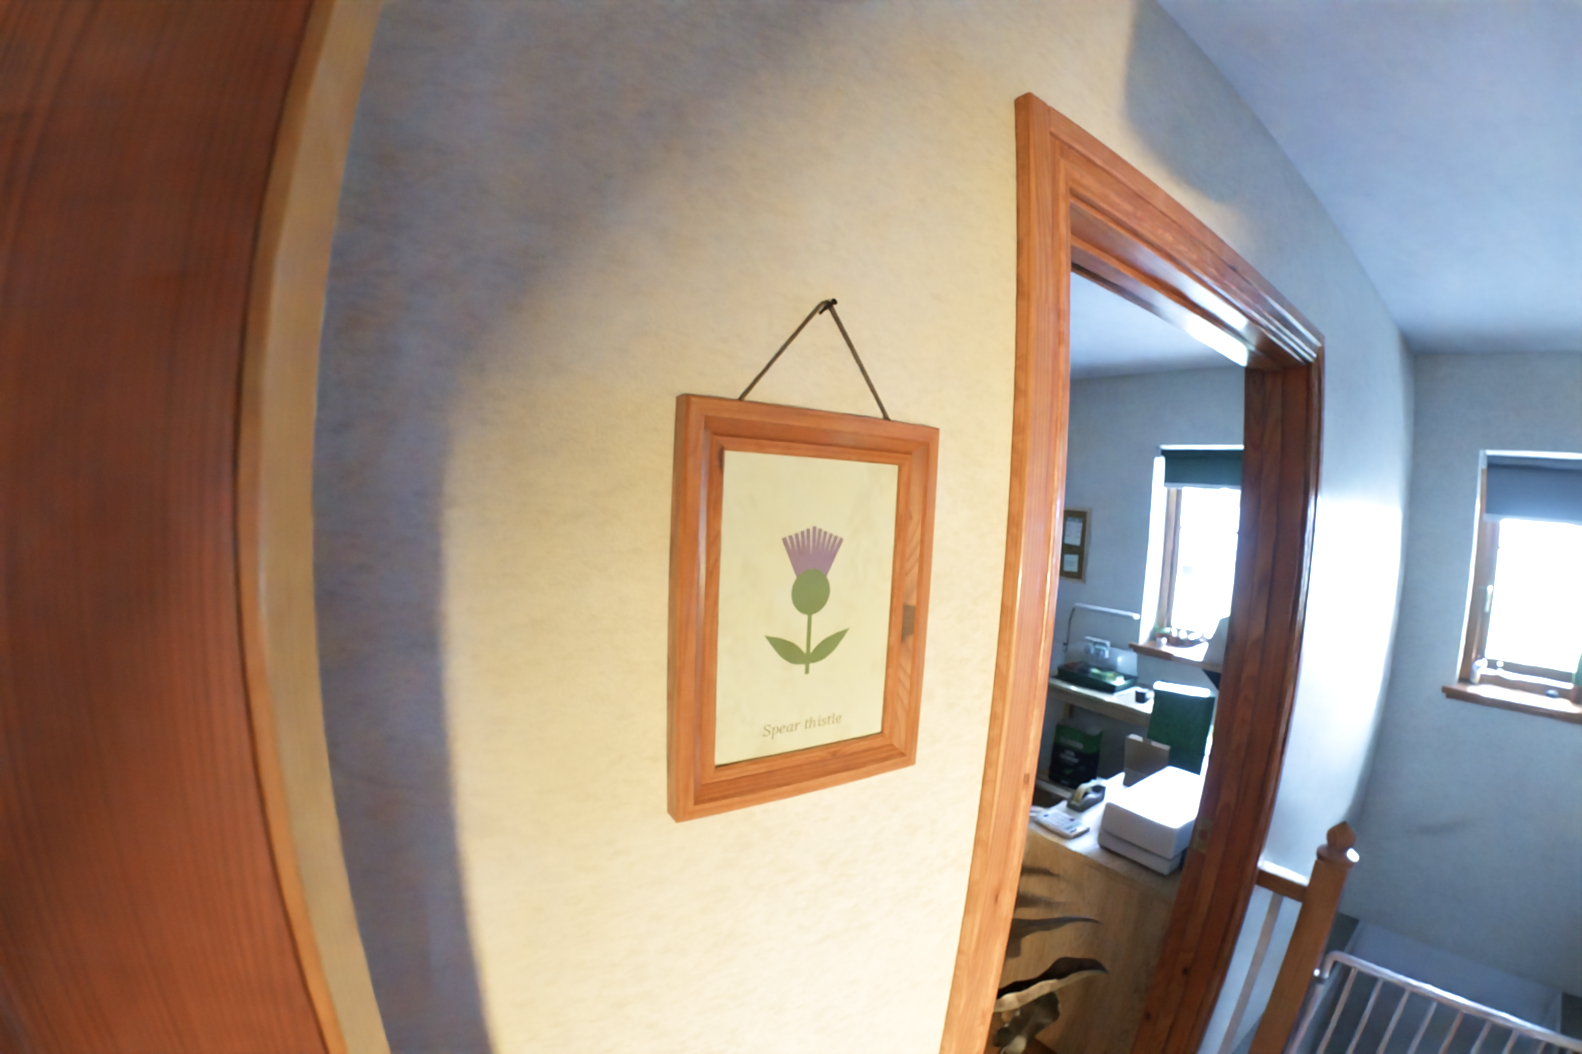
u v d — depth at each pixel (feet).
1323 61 2.259
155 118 0.291
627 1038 1.263
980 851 1.827
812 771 1.424
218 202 0.324
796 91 1.291
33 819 0.285
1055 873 5.421
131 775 0.325
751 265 1.279
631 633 1.213
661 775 1.271
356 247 0.875
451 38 0.895
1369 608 5.212
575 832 1.175
